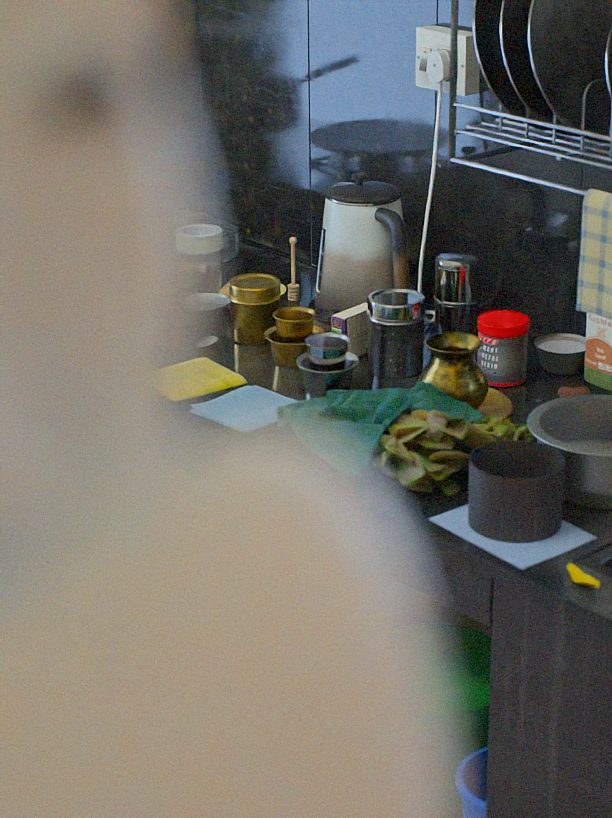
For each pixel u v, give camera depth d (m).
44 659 0.163
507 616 2.050
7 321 0.193
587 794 2.026
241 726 0.171
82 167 0.194
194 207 3.335
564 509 2.175
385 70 2.829
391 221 2.666
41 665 0.163
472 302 2.667
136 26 0.193
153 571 0.166
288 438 0.174
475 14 2.304
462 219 2.784
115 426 0.174
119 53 0.150
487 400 2.501
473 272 2.651
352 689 0.178
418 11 2.736
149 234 0.168
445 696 2.422
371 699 0.180
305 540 0.173
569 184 2.591
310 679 0.174
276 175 3.117
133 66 0.151
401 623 0.183
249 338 2.725
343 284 2.747
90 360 0.203
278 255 3.163
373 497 2.214
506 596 2.042
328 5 2.892
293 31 2.978
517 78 2.313
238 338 2.735
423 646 0.189
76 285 0.198
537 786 2.090
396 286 2.689
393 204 2.726
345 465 2.291
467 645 2.539
